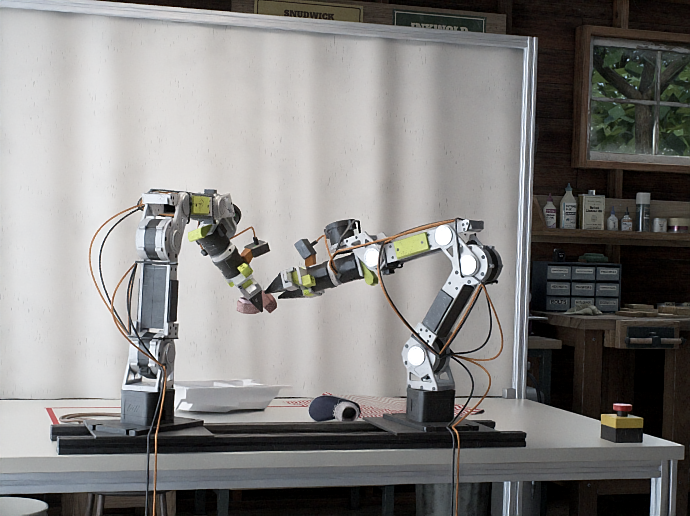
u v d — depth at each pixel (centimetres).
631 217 631.9
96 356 333.8
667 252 650.6
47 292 329.0
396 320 357.4
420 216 357.9
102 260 333.0
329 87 350.1
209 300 340.1
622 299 643.6
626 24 631.0
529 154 362.3
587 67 625.1
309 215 348.4
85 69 331.9
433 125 358.0
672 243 639.0
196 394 303.6
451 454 269.2
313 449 261.8
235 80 342.1
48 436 269.1
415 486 612.8
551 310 604.3
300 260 348.5
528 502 530.5
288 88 346.4
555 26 629.6
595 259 613.7
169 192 278.0
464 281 271.1
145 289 263.2
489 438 273.0
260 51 344.3
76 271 332.8
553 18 629.2
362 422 282.7
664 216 637.4
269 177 345.8
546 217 609.6
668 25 648.2
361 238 284.9
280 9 576.8
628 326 553.2
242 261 292.5
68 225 331.3
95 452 249.3
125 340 334.7
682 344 556.6
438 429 268.2
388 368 355.5
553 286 604.3
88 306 333.7
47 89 328.0
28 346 328.4
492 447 273.4
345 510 583.9
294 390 349.4
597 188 638.2
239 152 342.7
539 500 535.3
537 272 612.2
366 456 263.8
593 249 638.1
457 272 272.0
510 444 274.3
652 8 645.2
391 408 330.3
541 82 628.2
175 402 310.5
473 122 362.9
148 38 335.9
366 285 353.1
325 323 350.7
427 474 269.8
